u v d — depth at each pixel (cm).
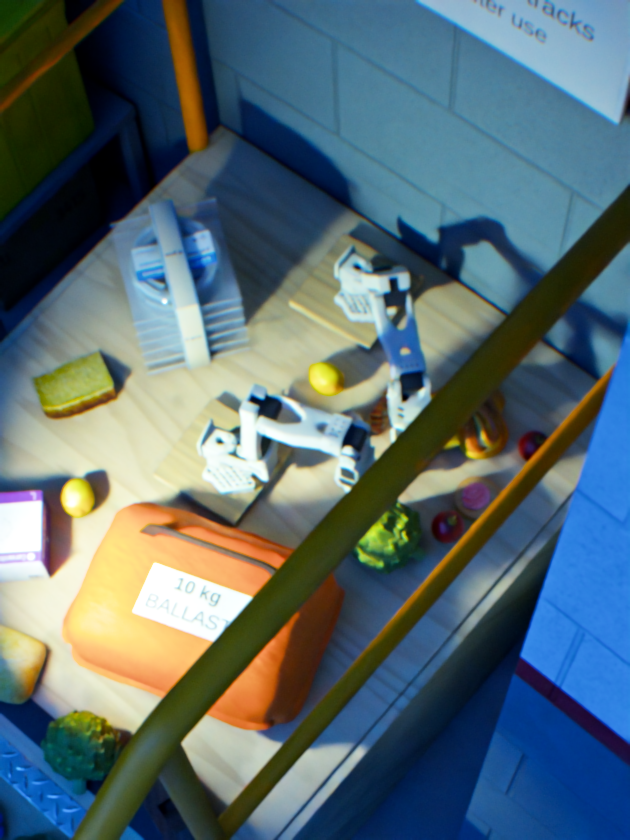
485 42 171.8
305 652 205.4
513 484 169.2
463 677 239.0
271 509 220.8
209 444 214.5
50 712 216.5
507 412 221.2
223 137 237.4
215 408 223.7
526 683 148.3
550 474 218.2
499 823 206.8
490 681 264.4
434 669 213.3
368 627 215.2
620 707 133.9
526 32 162.1
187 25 208.0
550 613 127.8
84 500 219.0
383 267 212.5
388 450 121.5
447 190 207.7
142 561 207.1
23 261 271.1
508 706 159.1
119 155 279.5
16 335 232.3
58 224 270.8
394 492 121.0
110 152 281.2
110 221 282.5
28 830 230.4
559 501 217.1
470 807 211.9
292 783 210.9
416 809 260.3
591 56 157.6
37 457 226.3
